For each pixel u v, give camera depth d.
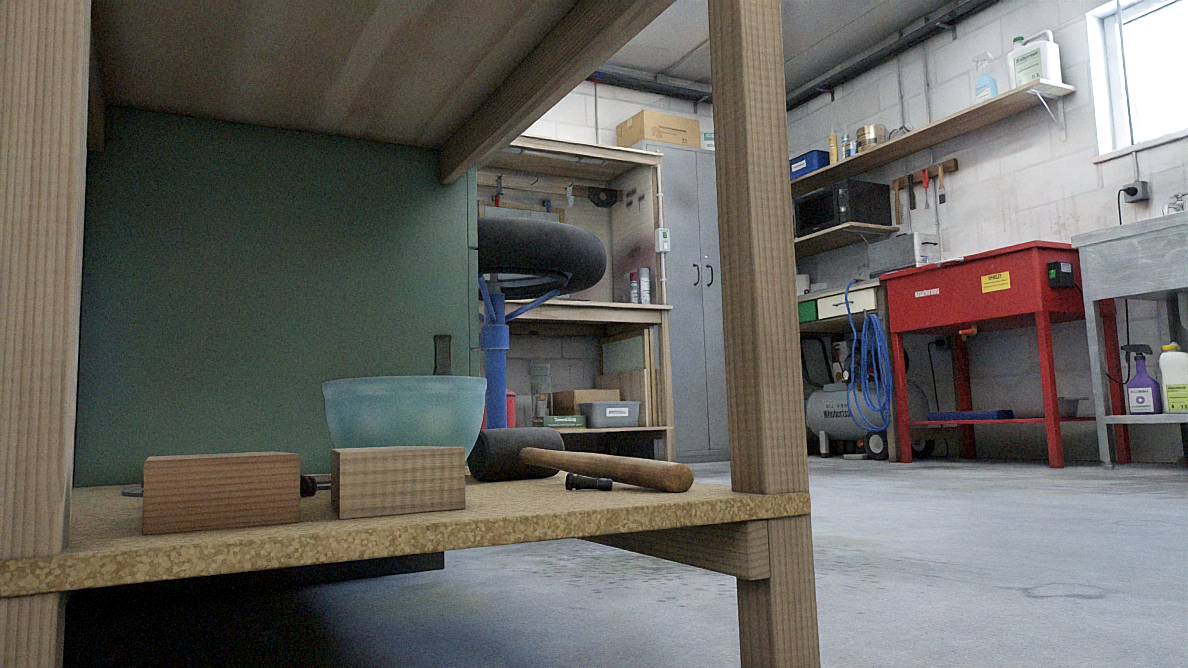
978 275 3.564
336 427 0.775
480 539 0.528
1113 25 3.807
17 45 0.447
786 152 0.692
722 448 4.602
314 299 1.253
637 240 4.466
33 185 0.443
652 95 5.189
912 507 1.993
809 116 5.398
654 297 4.294
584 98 4.957
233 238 1.211
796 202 4.975
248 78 1.085
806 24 4.639
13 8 0.449
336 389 0.769
